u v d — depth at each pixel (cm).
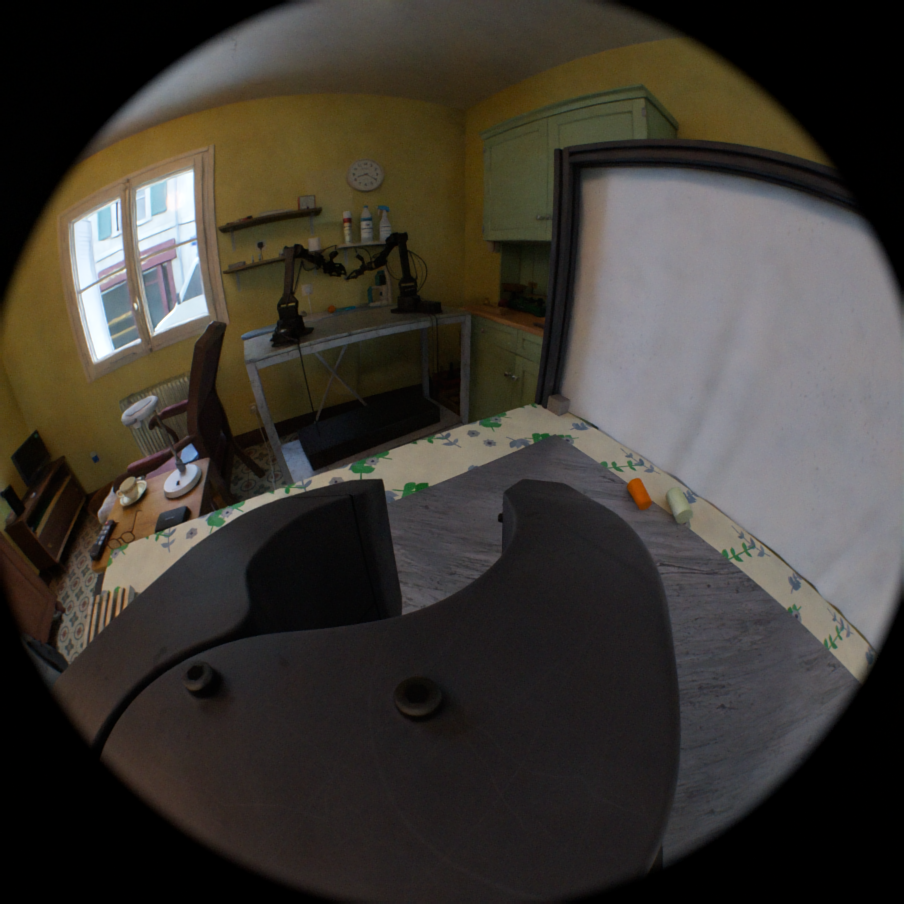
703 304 34.0
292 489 46.6
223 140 79.6
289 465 148.9
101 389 108.2
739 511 36.7
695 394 40.6
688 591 29.2
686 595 28.8
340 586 7.0
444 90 106.1
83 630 53.4
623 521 5.1
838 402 17.5
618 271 45.4
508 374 146.1
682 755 12.6
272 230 135.5
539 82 82.0
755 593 25.7
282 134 98.0
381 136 128.8
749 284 25.8
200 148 73.5
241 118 75.5
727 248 26.0
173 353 136.4
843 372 15.7
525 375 139.7
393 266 191.5
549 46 50.2
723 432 37.4
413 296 143.1
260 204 121.2
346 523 7.3
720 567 31.0
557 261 52.1
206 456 102.7
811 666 12.3
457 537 39.6
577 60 56.4
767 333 25.7
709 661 20.6
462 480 49.1
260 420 196.6
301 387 203.1
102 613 17.5
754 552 31.6
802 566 24.7
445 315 141.0
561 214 46.0
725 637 22.3
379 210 157.2
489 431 61.5
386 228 165.6
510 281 170.5
